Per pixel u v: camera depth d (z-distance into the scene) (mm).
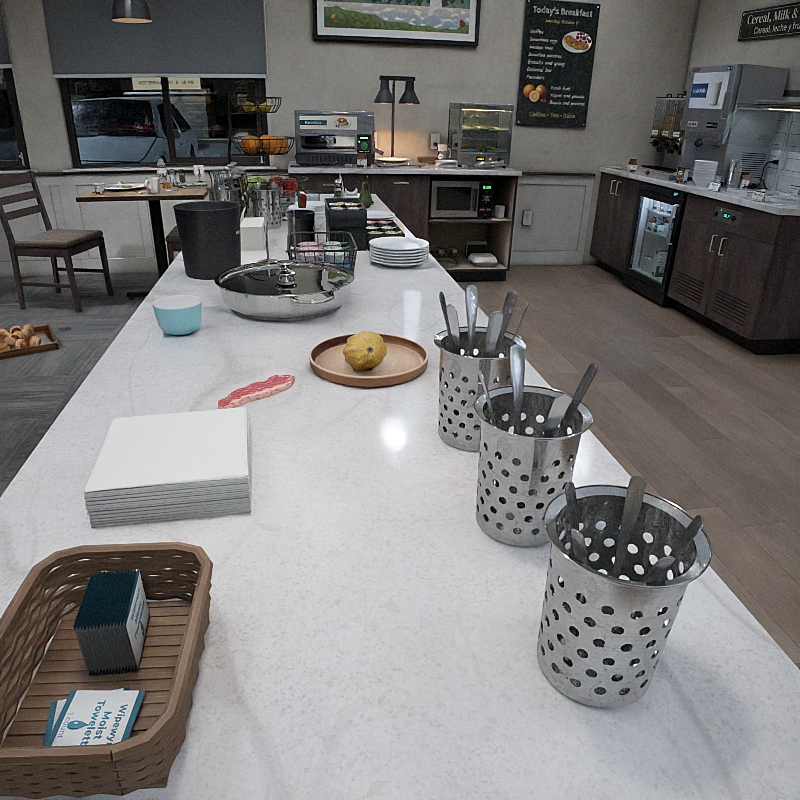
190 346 1089
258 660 479
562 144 4993
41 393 2843
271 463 744
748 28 4124
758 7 4033
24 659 444
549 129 4922
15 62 4091
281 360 1039
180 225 1446
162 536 613
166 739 368
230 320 1222
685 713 442
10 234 3737
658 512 457
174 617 511
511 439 559
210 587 499
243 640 497
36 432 2508
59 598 502
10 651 428
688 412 2836
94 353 3309
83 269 4211
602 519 480
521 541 607
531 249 5354
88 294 4317
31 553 581
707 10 4561
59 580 499
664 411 2839
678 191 4040
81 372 3074
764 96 3822
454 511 666
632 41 4712
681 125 4333
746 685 464
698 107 4125
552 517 442
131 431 711
